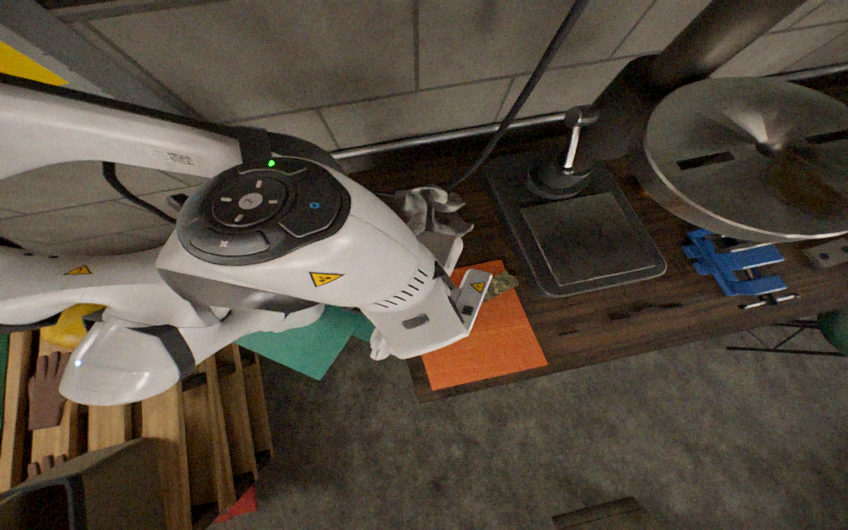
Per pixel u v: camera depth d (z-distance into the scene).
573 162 0.484
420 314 0.203
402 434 1.196
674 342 0.550
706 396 1.234
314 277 0.105
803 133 0.262
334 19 0.361
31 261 0.246
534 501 1.125
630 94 0.318
